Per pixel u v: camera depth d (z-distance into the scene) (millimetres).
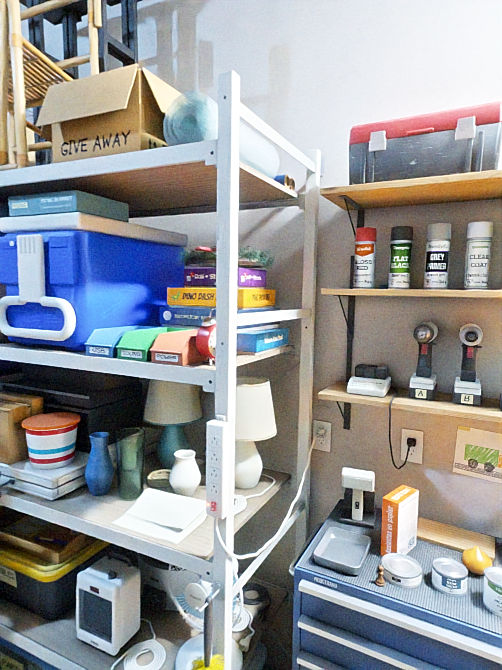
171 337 1276
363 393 1420
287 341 1602
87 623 1466
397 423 1566
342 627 1180
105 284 1422
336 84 1570
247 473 1545
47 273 1394
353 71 1541
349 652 1176
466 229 1422
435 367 1495
